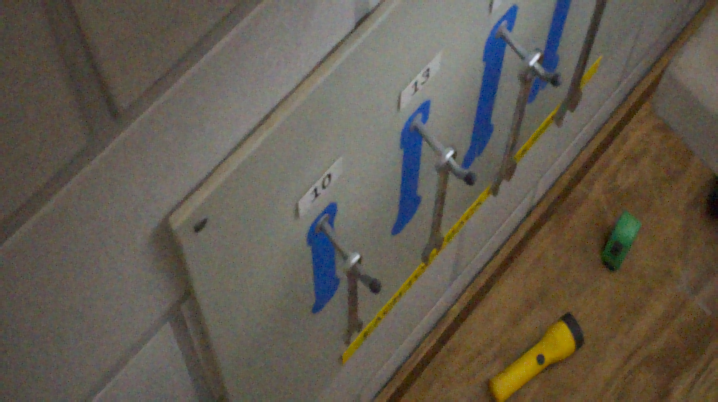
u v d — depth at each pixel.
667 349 1.510
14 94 0.434
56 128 0.472
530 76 0.871
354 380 1.251
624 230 1.513
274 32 0.584
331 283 0.908
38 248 0.519
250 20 0.555
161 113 0.537
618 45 1.291
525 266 1.563
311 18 0.610
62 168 0.494
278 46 0.597
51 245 0.527
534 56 0.848
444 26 0.763
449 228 1.143
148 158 0.553
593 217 1.598
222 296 0.723
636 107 1.635
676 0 1.482
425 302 1.316
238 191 0.643
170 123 0.551
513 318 1.528
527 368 1.460
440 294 1.361
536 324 1.525
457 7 0.761
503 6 0.844
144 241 0.605
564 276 1.557
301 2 0.589
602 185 1.621
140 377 0.721
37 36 0.424
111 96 0.490
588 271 1.560
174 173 0.586
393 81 0.745
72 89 0.464
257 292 0.775
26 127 0.454
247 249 0.710
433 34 0.754
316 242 0.813
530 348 1.509
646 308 1.536
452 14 0.761
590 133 1.552
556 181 1.558
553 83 0.838
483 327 1.522
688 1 1.562
